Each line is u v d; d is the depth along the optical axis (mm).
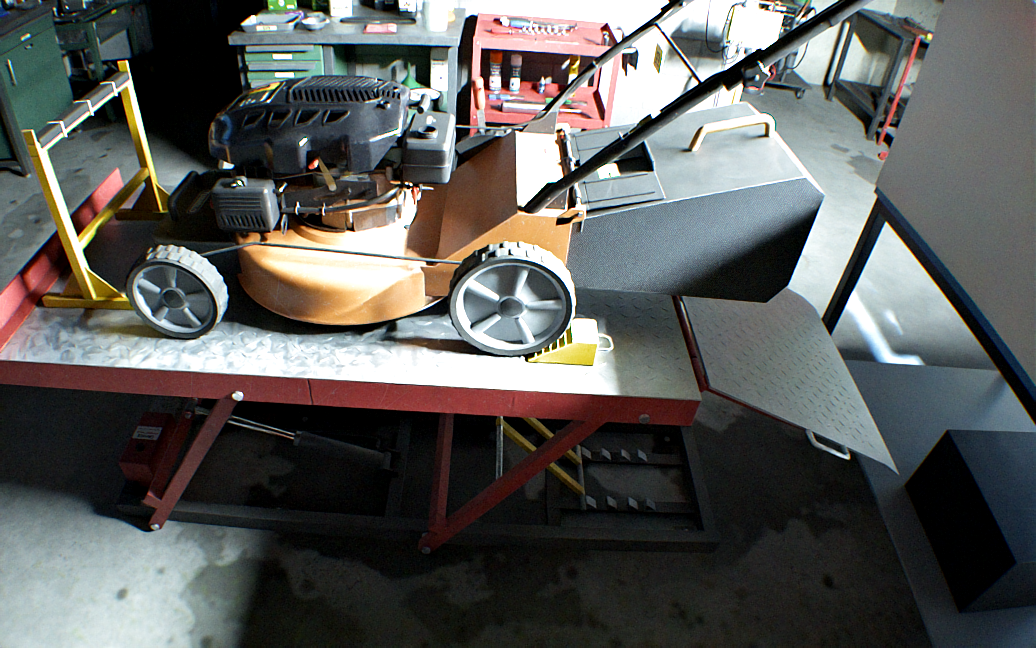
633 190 1158
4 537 1702
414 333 1292
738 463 2069
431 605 1669
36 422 2037
